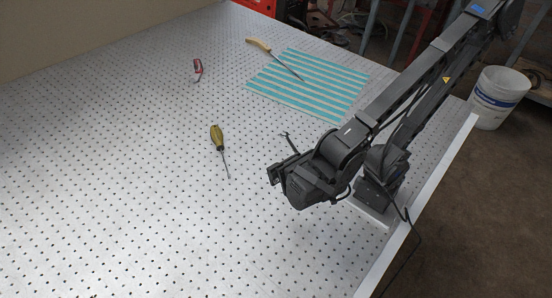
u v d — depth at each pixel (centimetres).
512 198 203.1
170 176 97.3
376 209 91.6
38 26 121.4
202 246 82.8
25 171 95.2
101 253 79.9
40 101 116.4
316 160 67.0
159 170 98.6
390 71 144.9
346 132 63.0
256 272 79.2
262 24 167.7
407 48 325.2
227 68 138.3
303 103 125.2
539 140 242.5
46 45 126.6
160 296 74.0
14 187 91.2
